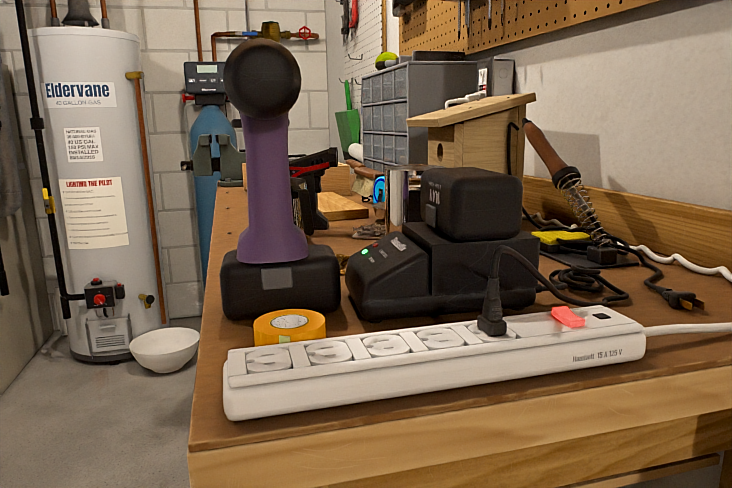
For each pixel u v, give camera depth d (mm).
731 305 503
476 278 480
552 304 518
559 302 523
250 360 344
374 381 337
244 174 1420
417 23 1465
